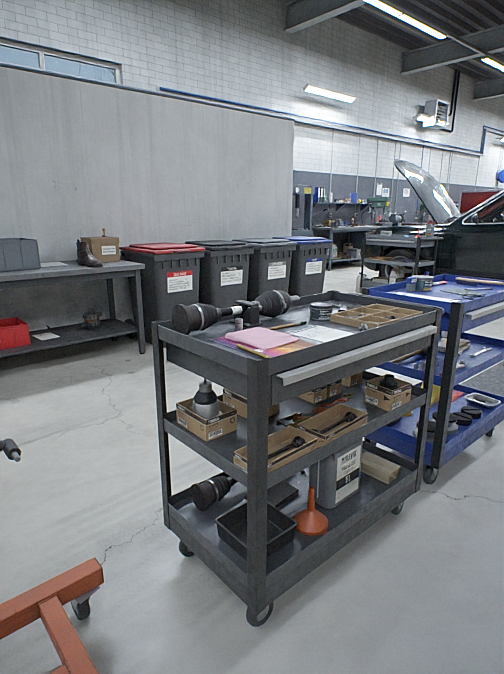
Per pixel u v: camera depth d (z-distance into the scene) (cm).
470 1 841.3
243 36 772.2
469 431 212.7
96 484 207.9
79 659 108.2
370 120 1043.2
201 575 156.0
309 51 877.0
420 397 165.8
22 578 154.7
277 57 829.2
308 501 149.8
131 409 286.5
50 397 304.8
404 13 724.7
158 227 458.0
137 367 363.5
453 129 1282.6
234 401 159.3
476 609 142.9
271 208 554.1
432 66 1025.7
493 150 1495.2
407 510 190.1
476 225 619.3
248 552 122.4
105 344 426.0
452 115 1277.3
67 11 589.2
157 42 676.3
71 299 415.0
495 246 606.8
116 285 441.3
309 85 849.4
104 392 313.3
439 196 724.4
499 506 192.8
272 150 535.6
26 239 354.6
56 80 368.8
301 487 172.4
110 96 399.7
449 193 1360.9
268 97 835.0
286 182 561.5
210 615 140.6
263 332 139.8
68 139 384.3
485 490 203.8
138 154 427.9
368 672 123.3
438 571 157.9
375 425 148.0
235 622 138.2
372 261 645.1
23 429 260.1
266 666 124.9
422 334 151.0
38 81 360.5
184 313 134.8
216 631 135.3
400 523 182.2
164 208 458.0
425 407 169.9
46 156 375.9
